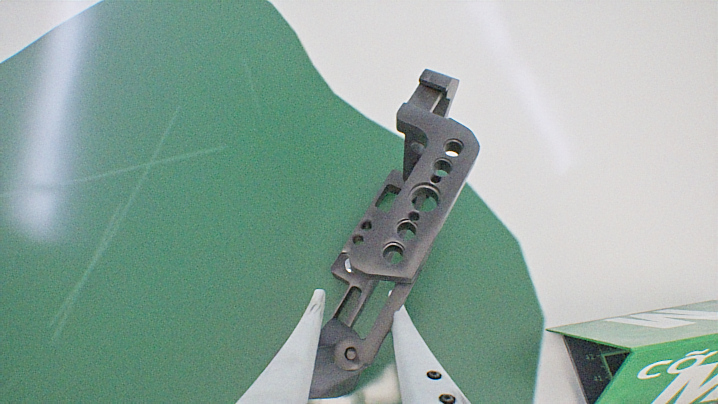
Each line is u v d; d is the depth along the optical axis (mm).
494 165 250
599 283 213
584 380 190
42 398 206
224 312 219
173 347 213
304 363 96
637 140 251
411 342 106
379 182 250
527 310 209
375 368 201
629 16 300
